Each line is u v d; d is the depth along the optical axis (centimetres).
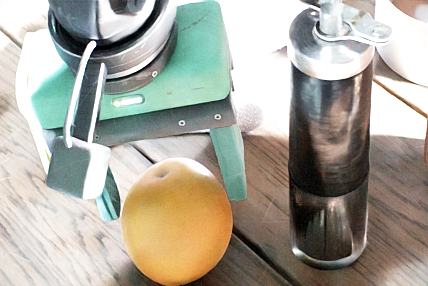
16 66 92.7
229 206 75.6
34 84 66.5
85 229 81.1
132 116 67.5
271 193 82.4
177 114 67.5
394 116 86.9
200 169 75.2
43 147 85.5
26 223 81.7
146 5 60.9
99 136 68.6
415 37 86.6
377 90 88.8
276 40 90.2
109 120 67.7
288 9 90.4
